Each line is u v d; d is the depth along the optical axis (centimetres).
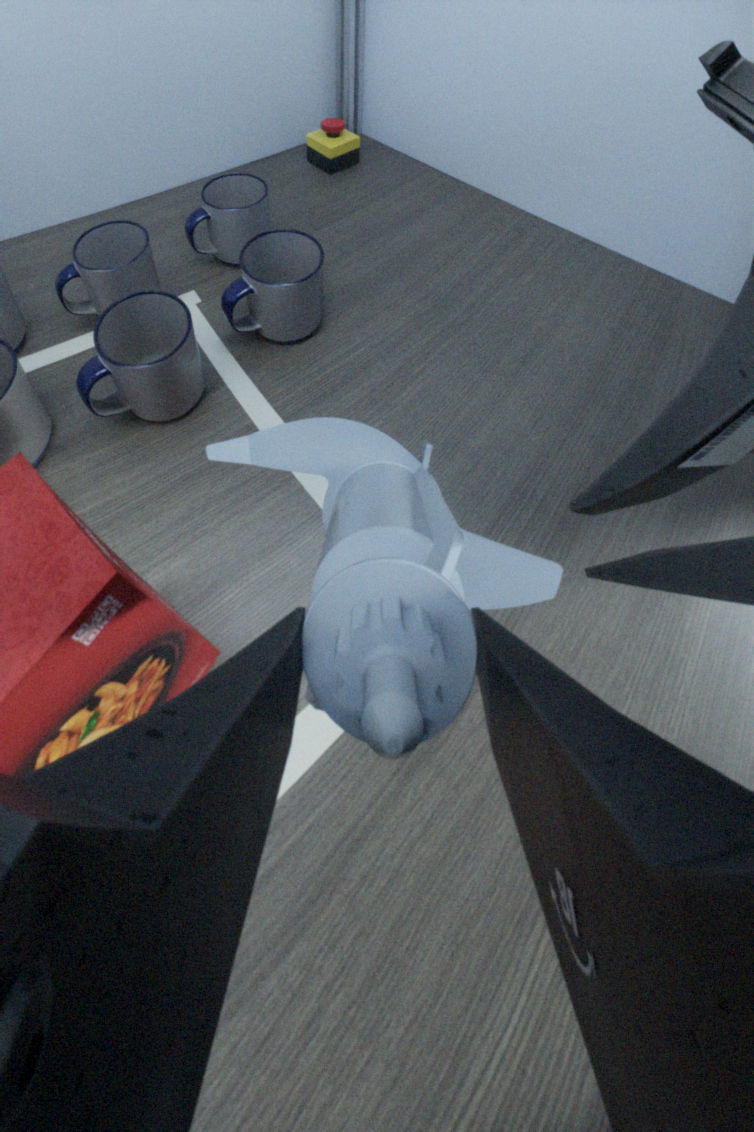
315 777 8.9
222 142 70.1
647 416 26.2
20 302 39.8
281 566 18.9
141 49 58.0
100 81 55.1
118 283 36.2
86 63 53.4
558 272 45.4
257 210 47.6
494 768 8.7
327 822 7.4
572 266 46.1
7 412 21.6
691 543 16.3
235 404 31.4
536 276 45.3
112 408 27.4
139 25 57.1
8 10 45.5
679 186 40.2
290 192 65.6
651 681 10.5
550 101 52.8
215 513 22.1
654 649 11.8
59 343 35.4
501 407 29.9
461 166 67.0
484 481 23.9
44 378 31.2
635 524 18.5
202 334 38.8
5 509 8.8
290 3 72.6
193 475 24.8
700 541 16.2
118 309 31.8
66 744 5.6
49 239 51.1
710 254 37.5
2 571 7.1
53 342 35.4
